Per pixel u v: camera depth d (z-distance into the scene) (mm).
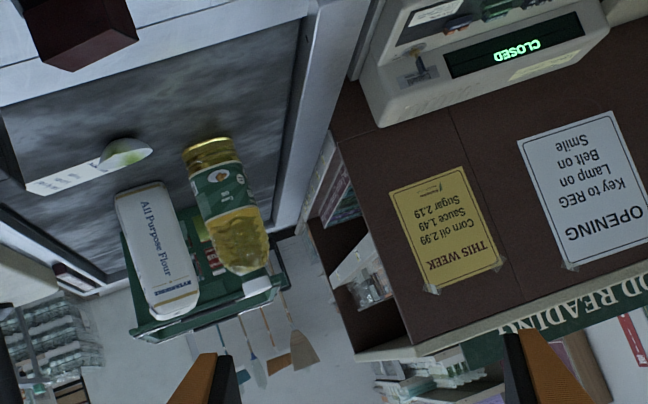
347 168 1642
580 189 1681
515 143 1686
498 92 1702
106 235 1906
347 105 1665
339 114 1660
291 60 1214
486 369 5618
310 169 1868
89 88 1050
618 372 3858
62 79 996
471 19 1309
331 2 990
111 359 9049
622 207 1683
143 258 1558
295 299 9118
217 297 1879
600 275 1655
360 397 9000
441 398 5650
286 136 1620
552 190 1675
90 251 2015
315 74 1223
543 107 1706
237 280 1898
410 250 1625
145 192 1583
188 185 1723
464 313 1613
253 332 9010
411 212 1638
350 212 2291
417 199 1644
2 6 793
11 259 810
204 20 974
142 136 1306
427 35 1347
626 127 1715
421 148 1664
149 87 1117
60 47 802
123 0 839
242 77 1207
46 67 950
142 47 986
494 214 1655
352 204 2181
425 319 1604
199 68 1114
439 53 1442
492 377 5546
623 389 3871
